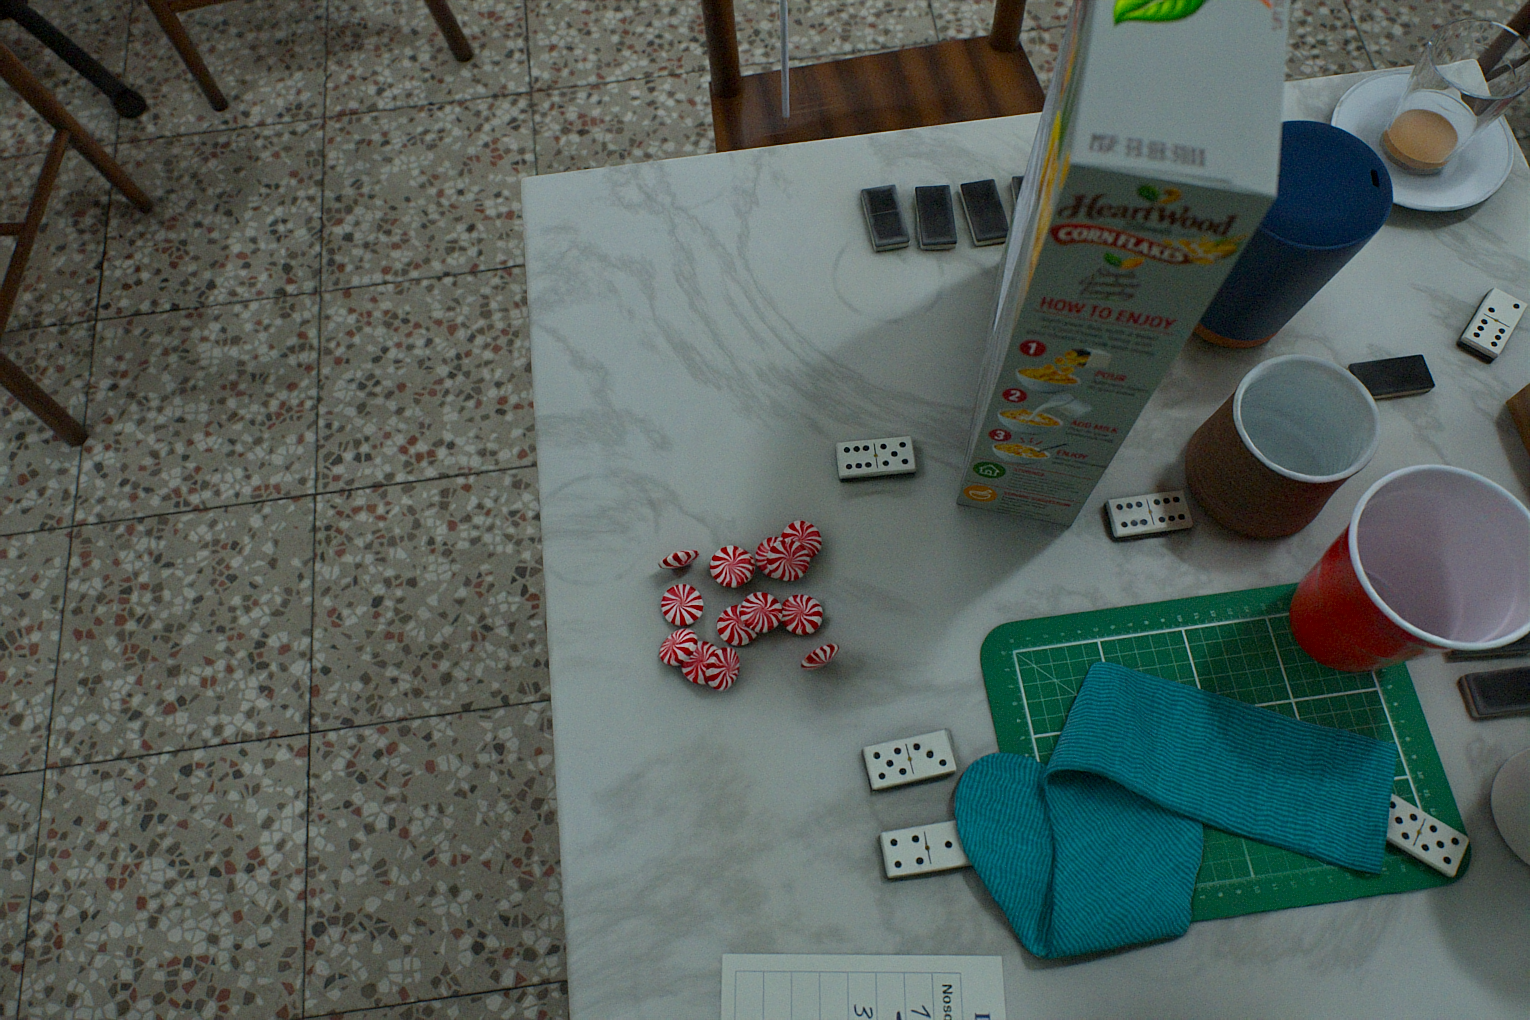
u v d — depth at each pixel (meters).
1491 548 0.564
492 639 1.428
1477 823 0.604
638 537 0.681
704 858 0.609
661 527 0.683
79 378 1.592
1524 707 0.618
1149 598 0.657
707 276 0.751
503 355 1.586
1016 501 0.659
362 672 1.416
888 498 0.686
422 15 1.836
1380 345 0.717
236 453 1.539
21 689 1.421
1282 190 0.604
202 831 1.347
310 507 1.505
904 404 0.710
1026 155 0.782
